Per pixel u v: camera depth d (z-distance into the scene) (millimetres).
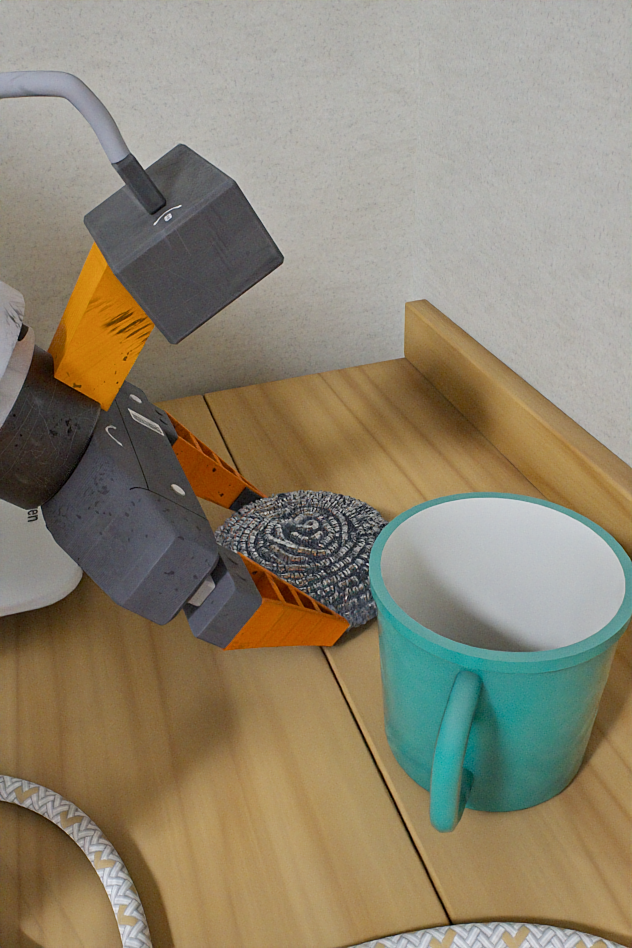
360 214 549
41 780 296
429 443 478
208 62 473
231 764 299
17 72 240
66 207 489
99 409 290
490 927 239
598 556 278
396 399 523
